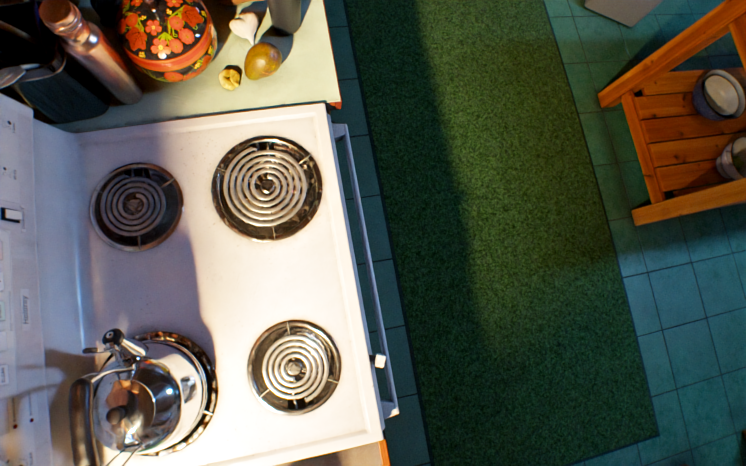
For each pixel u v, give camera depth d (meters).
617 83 1.929
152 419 0.589
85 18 0.833
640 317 1.891
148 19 0.696
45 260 0.669
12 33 0.629
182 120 0.813
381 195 1.804
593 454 1.734
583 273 1.880
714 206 1.544
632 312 1.890
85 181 0.769
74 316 0.705
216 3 0.883
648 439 1.788
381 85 1.897
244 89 0.857
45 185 0.697
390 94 1.895
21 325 0.570
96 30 0.634
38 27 0.652
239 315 0.769
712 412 1.862
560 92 2.042
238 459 0.721
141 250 0.760
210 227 0.790
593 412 1.768
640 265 1.941
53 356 0.648
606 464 1.740
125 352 0.612
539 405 1.738
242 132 0.833
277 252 0.800
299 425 0.749
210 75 0.851
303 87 0.877
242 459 0.721
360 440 0.755
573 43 2.120
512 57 2.036
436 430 1.657
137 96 0.803
